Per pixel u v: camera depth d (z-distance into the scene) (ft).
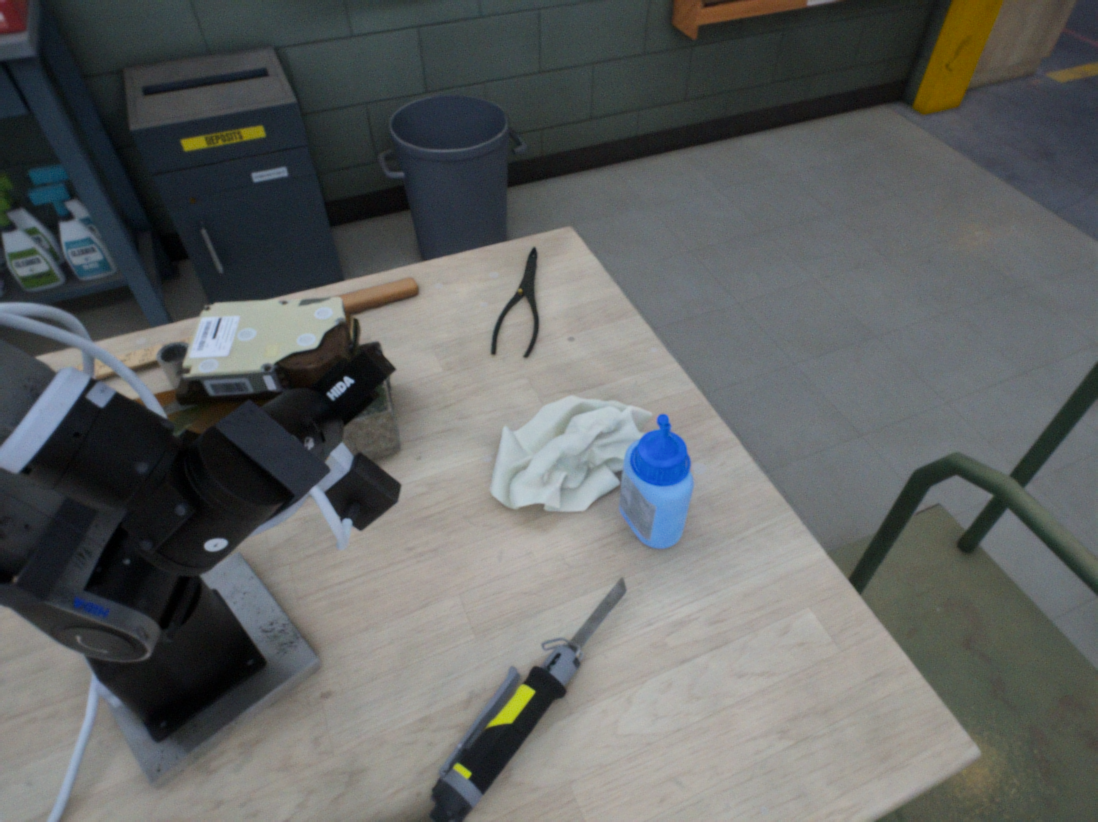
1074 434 6.566
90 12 6.197
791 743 1.836
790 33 9.283
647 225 8.627
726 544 2.219
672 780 1.774
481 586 2.111
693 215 8.784
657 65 8.807
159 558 1.302
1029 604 4.511
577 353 2.766
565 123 8.833
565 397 2.613
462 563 2.159
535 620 2.044
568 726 1.854
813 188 9.237
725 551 2.203
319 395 1.710
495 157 7.109
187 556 1.306
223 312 2.363
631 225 8.621
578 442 2.301
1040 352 7.280
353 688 1.908
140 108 6.056
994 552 5.732
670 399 2.616
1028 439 6.516
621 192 9.094
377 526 2.239
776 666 1.968
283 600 2.070
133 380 1.414
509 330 2.845
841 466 6.274
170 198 6.306
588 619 1.992
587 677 1.939
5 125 6.500
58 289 6.607
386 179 8.370
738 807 1.737
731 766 1.797
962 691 4.142
